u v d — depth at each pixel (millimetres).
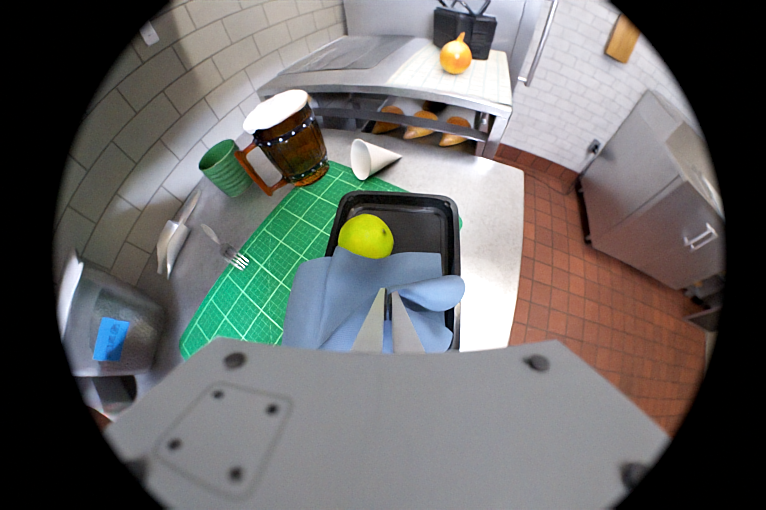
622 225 818
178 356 233
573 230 1277
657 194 562
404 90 330
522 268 1187
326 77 376
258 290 270
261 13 299
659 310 939
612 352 902
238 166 315
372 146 301
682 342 772
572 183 1329
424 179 339
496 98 302
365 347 86
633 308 990
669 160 460
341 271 234
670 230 602
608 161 969
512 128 1314
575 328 1004
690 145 360
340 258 229
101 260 202
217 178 300
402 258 257
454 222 271
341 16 540
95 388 122
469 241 288
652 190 594
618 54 462
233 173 312
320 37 524
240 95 398
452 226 273
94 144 132
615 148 889
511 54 505
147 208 286
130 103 167
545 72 849
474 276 267
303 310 230
